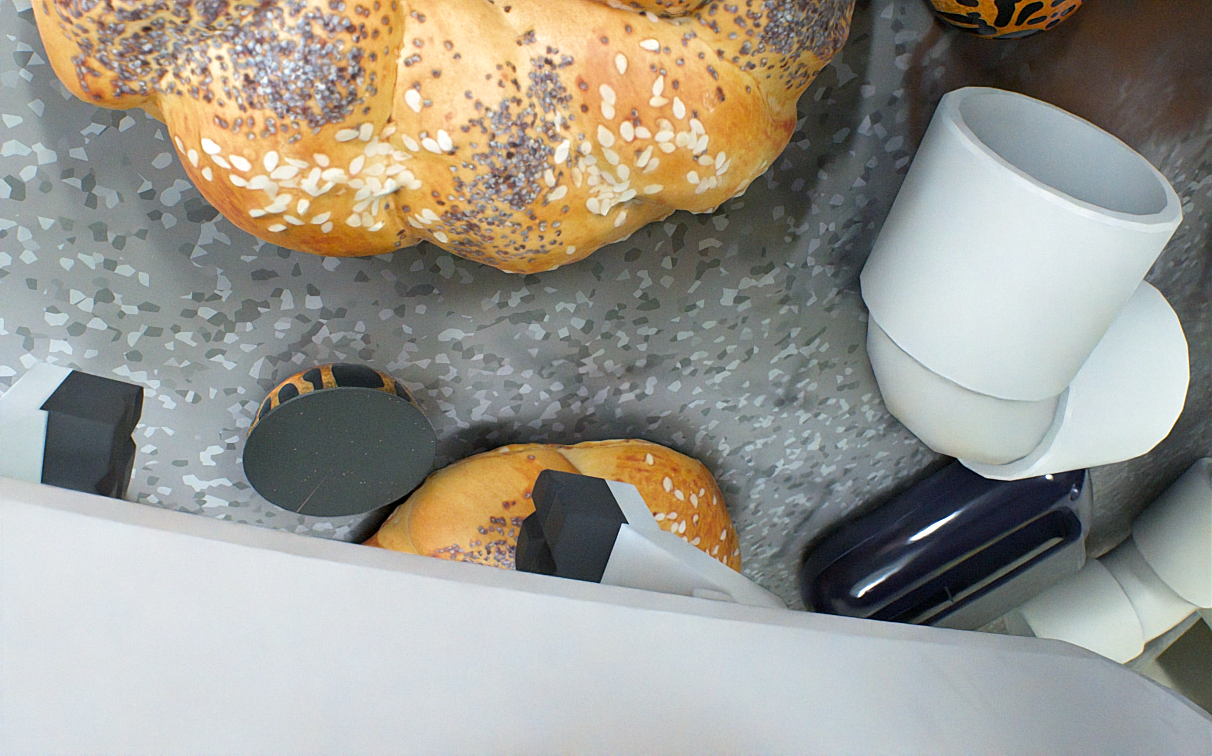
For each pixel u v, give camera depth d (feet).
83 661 0.174
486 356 0.506
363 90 0.275
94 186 0.363
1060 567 0.739
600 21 0.304
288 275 0.427
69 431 0.328
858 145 0.475
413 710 0.197
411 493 0.572
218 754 0.165
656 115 0.315
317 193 0.293
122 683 0.173
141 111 0.347
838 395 0.635
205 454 0.494
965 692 0.284
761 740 0.228
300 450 0.437
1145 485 0.950
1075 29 0.452
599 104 0.307
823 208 0.501
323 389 0.415
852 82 0.444
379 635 0.219
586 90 0.306
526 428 0.560
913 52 0.441
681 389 0.577
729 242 0.499
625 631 0.258
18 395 0.325
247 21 0.252
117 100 0.273
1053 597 0.957
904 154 0.490
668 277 0.504
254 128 0.271
